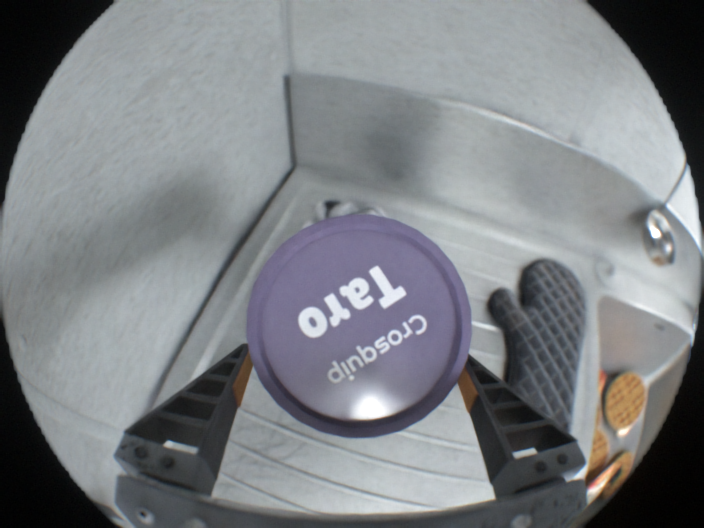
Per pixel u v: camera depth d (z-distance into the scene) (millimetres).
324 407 121
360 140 517
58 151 154
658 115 246
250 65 372
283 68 455
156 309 346
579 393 368
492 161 460
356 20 371
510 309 419
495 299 438
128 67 191
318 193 579
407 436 347
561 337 392
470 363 136
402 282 135
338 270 135
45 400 158
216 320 419
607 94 300
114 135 213
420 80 424
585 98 329
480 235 536
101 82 169
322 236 139
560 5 226
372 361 126
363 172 573
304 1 360
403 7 335
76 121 162
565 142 381
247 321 127
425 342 128
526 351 382
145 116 242
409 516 68
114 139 215
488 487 302
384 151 520
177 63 249
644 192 356
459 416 361
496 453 89
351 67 440
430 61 393
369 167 559
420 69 409
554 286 444
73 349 214
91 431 230
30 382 137
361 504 296
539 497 58
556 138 384
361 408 121
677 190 316
